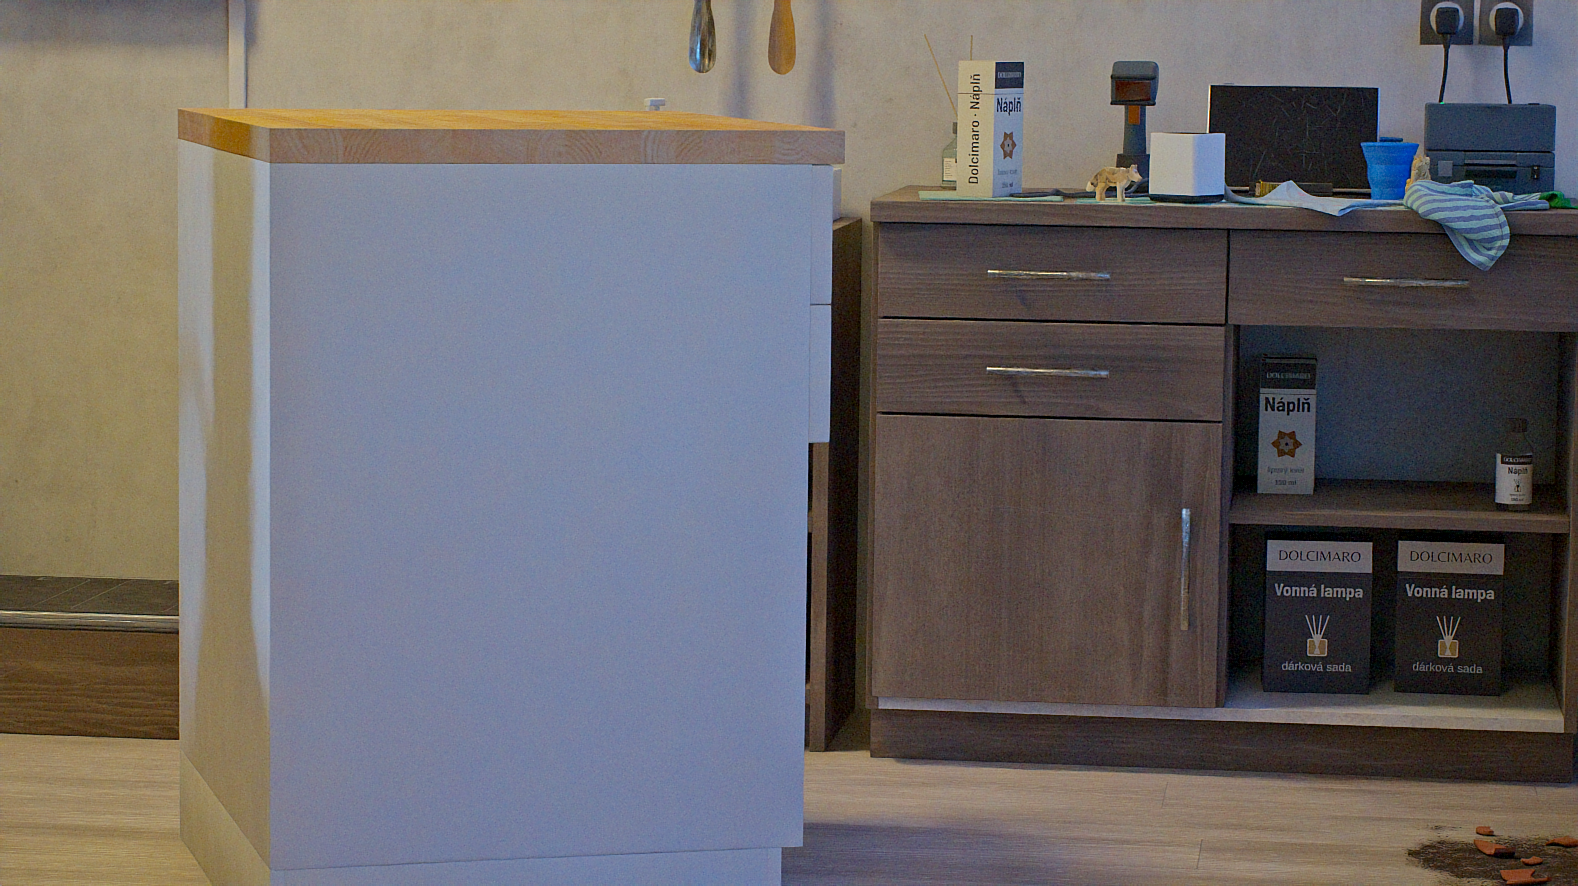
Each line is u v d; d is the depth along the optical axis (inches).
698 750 181.80
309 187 174.40
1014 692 225.97
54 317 250.38
